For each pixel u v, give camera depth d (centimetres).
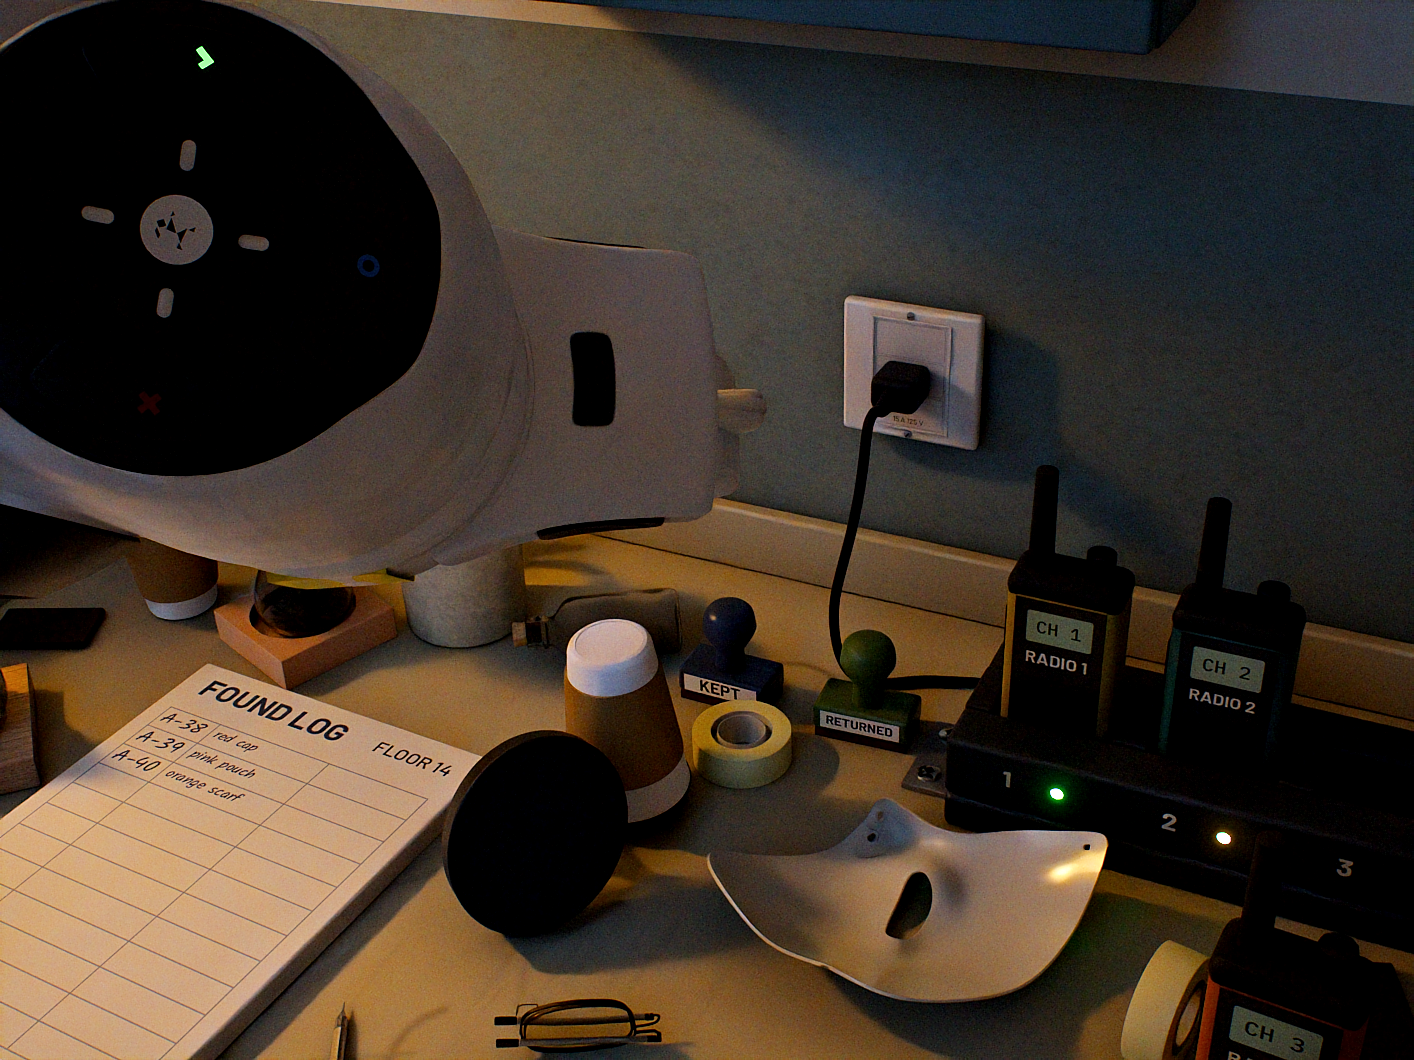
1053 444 99.1
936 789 91.8
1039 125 90.2
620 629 87.5
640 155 101.8
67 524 29.1
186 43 24.3
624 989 80.8
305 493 26.0
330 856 87.5
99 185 23.9
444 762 93.7
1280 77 83.6
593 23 98.9
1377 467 91.1
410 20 104.3
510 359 31.5
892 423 101.4
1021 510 102.2
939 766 93.4
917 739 96.1
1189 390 93.7
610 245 40.1
